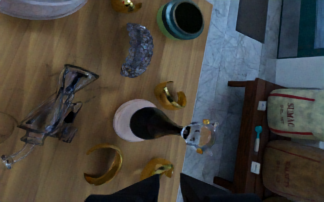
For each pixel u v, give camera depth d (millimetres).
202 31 525
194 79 496
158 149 425
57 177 321
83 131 348
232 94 1860
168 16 424
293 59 2037
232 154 1795
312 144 1738
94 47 370
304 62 1958
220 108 1759
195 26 453
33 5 250
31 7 256
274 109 1561
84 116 351
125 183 381
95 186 351
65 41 344
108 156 368
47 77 325
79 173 339
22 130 301
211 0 1807
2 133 289
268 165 1483
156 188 140
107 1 390
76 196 334
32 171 304
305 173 1310
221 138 1735
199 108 1626
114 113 380
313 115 1363
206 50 1722
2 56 296
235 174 1511
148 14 439
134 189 119
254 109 1552
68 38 347
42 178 310
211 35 1770
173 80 461
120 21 402
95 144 357
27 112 307
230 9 1945
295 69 1994
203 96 1660
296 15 2305
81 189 339
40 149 312
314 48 2081
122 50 399
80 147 343
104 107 371
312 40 2107
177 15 428
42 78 321
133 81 407
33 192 303
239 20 1996
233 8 1971
